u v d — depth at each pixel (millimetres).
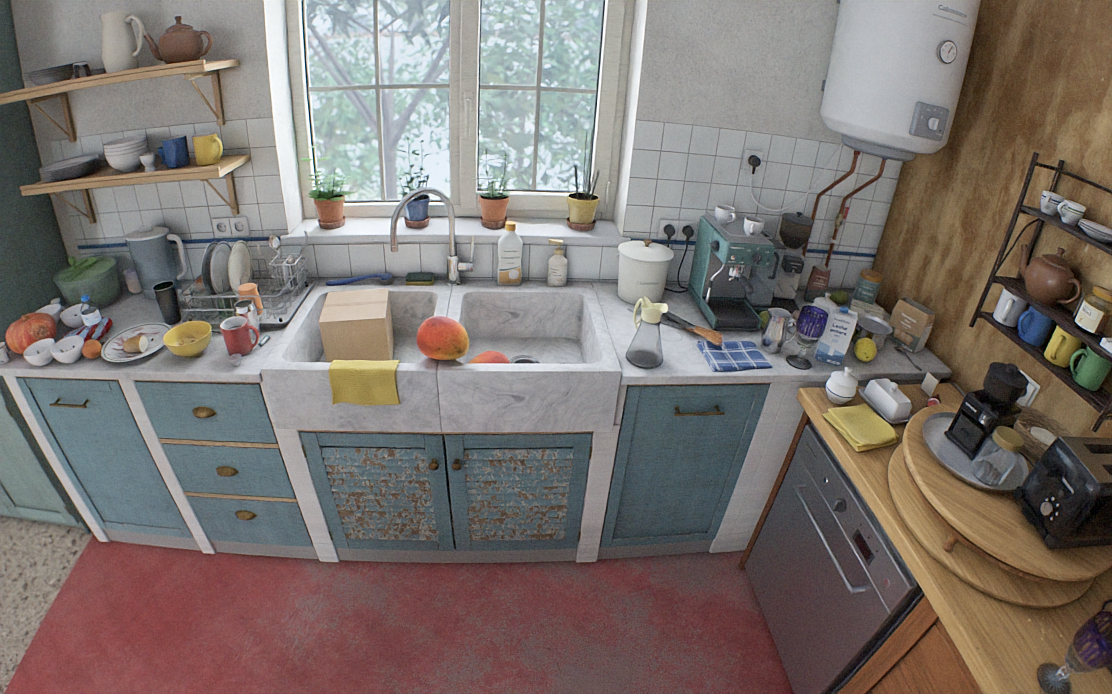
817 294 1956
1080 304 1116
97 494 1625
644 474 1754
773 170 1824
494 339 1925
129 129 1508
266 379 1386
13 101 1182
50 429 1449
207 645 1499
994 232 1416
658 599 1846
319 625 1642
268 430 1518
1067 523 803
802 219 1785
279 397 1421
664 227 1897
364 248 1845
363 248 1844
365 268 1885
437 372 1424
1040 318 1169
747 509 1906
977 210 1481
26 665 1248
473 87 1738
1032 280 1156
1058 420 1183
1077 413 1121
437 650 1620
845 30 1375
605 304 1845
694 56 1602
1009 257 1362
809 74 1648
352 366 1402
